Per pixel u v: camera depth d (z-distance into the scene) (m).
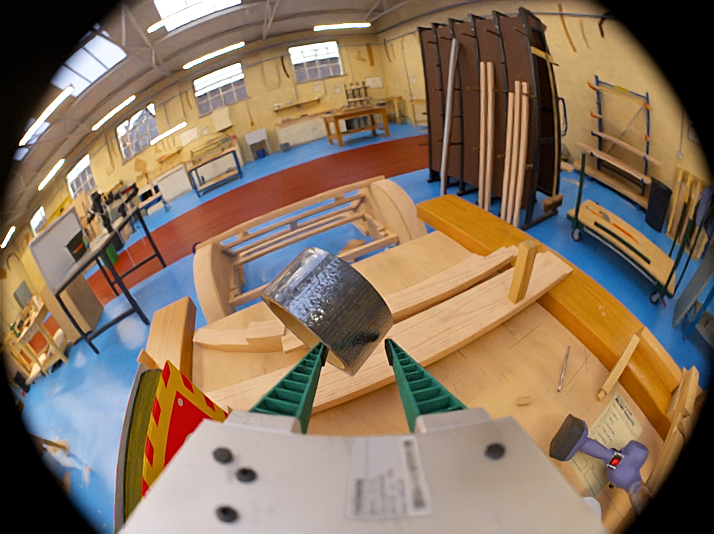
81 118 2.486
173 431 0.171
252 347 0.587
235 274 1.844
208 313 1.232
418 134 5.544
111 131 4.010
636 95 1.056
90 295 1.926
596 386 0.337
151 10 1.199
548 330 0.488
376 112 5.284
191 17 2.277
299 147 6.727
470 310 0.497
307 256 0.186
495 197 2.297
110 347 1.579
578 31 1.191
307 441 0.064
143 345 1.551
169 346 0.585
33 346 1.905
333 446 0.063
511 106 1.404
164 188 5.639
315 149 5.857
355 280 0.173
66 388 1.110
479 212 0.841
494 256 0.613
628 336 0.336
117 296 2.304
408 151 4.214
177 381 0.209
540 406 0.365
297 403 0.108
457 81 1.784
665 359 0.205
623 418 0.243
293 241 1.865
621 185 2.127
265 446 0.060
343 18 4.945
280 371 0.463
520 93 1.277
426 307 0.604
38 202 2.717
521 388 0.408
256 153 6.704
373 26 5.668
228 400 0.420
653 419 0.176
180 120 5.220
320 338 0.159
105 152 4.190
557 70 2.258
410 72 5.898
